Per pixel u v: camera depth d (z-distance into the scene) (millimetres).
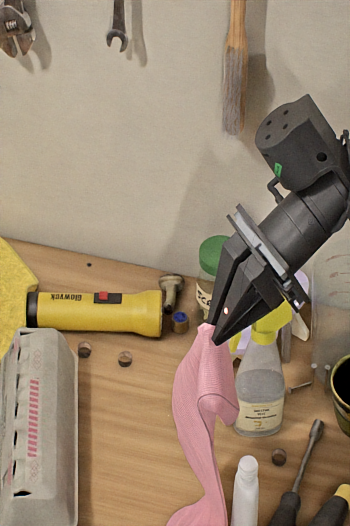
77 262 2085
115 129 1965
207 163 1956
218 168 1956
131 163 1990
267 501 1783
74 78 1935
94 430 1860
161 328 1989
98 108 1953
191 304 2029
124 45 1841
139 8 1847
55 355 1838
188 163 1965
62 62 1926
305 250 1532
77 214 2067
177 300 2034
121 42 1884
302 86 1848
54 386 1800
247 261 1525
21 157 2036
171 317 2009
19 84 1965
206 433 1634
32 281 2042
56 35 1904
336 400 1814
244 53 1803
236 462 1826
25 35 1870
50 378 1806
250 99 1881
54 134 1997
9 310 2007
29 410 1761
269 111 1883
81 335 1981
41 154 2023
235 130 1874
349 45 1796
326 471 1818
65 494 1703
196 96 1900
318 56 1817
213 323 1573
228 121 1842
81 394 1904
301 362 1953
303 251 1531
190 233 2032
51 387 1796
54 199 2063
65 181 2039
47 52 1923
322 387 1921
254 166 1939
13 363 1837
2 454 1757
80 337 1978
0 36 1880
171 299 2010
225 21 1824
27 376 1801
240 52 1802
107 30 1879
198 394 1569
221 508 1679
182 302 2031
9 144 2028
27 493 1763
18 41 1878
